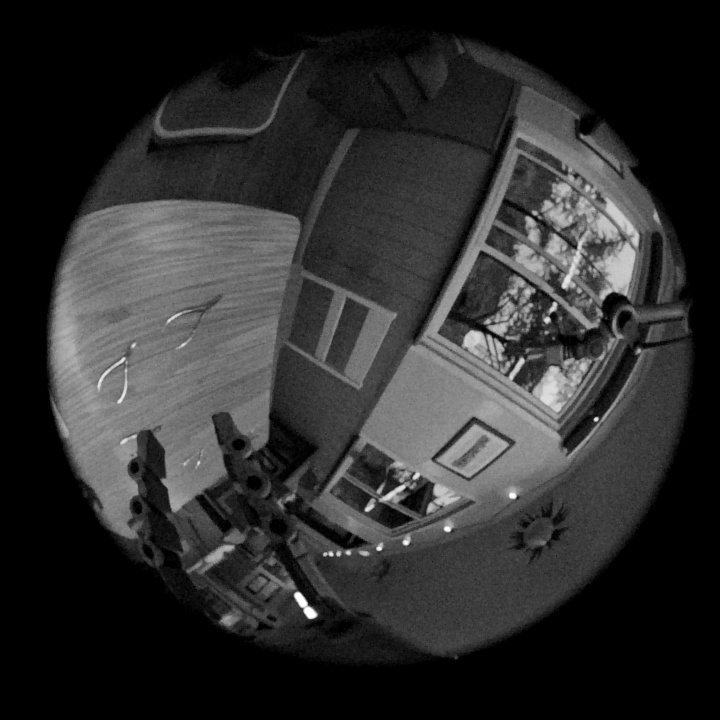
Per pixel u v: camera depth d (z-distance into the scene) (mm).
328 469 1644
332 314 780
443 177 692
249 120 259
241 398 379
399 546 1712
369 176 831
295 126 530
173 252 132
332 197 951
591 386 630
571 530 339
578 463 662
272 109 275
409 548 1648
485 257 17555
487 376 919
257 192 685
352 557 2711
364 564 2148
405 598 828
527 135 397
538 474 820
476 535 1095
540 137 351
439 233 795
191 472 281
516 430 854
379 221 892
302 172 802
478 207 677
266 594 1814
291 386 1502
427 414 1066
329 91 366
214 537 1686
